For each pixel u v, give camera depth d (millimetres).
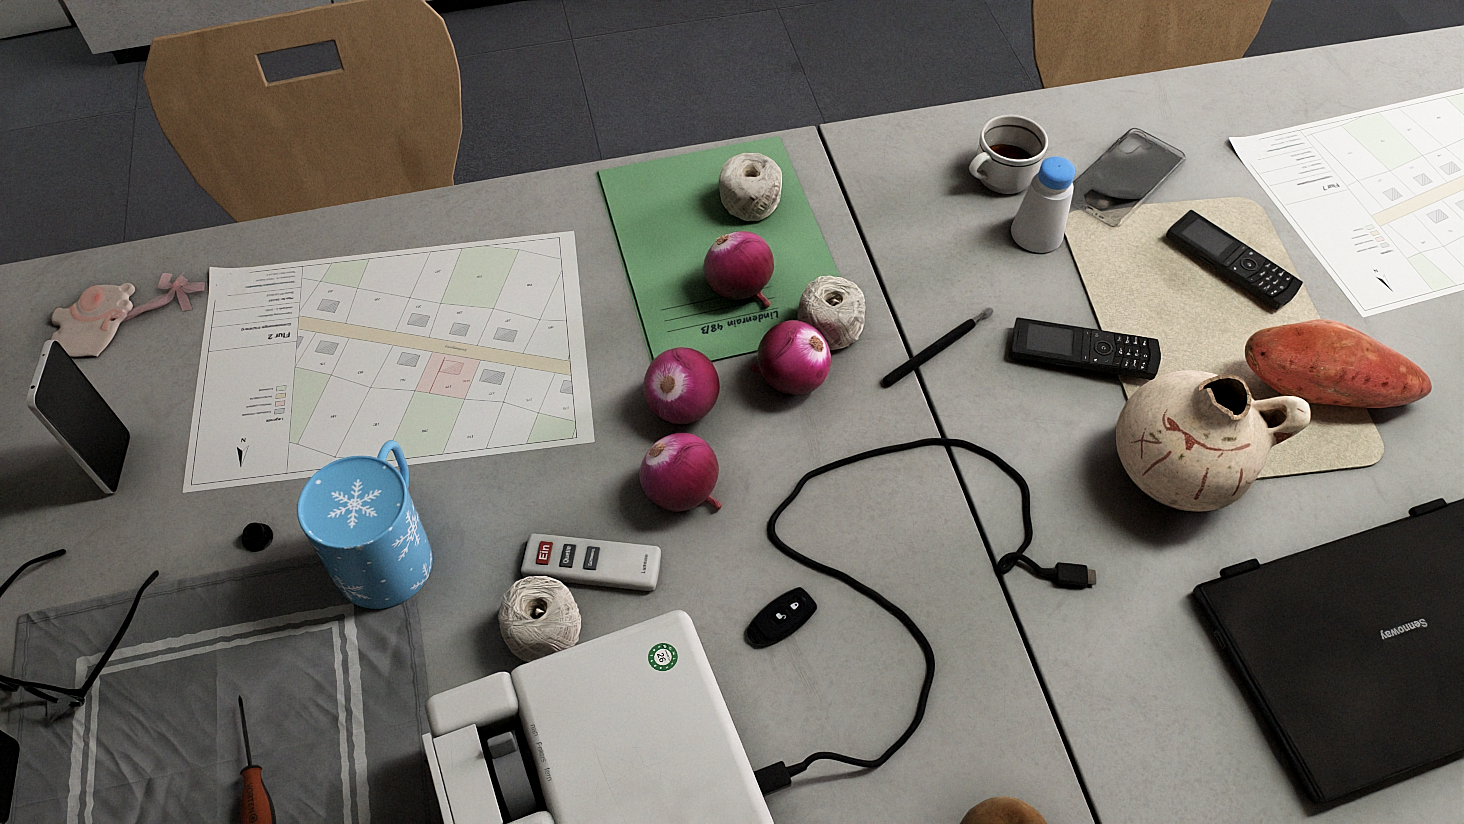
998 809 916
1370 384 1150
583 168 1397
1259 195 1380
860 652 1054
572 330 1258
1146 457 1072
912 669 1045
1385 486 1154
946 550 1112
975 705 1026
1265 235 1338
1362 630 1040
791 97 2560
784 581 1093
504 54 2638
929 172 1397
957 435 1186
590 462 1165
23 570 1094
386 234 1336
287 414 1196
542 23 2700
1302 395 1178
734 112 2531
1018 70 2617
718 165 1396
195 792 977
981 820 912
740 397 1211
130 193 2390
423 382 1219
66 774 984
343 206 1361
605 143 2475
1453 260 1325
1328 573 1072
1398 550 1086
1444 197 1381
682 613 962
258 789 958
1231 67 1511
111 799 973
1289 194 1381
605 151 2462
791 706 1025
